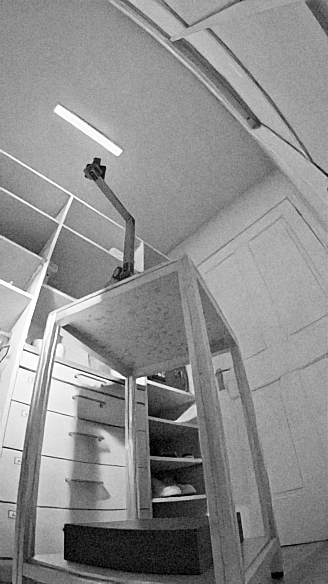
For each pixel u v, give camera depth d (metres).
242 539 0.616
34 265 1.464
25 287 1.475
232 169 2.171
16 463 0.765
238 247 2.072
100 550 0.462
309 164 1.019
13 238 1.674
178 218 2.520
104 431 1.090
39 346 1.186
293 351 1.371
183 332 1.089
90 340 1.097
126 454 1.038
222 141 1.986
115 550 0.452
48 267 1.713
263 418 1.322
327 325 1.281
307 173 1.009
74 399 1.080
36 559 0.437
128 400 1.210
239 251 2.045
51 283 2.008
